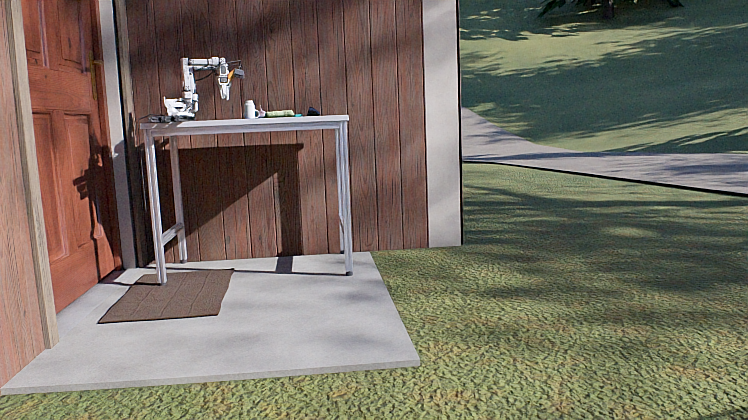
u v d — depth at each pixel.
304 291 2.502
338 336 1.959
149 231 3.177
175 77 3.079
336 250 3.302
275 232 3.253
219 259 3.239
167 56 3.060
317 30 3.126
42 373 1.724
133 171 2.959
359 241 3.309
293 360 1.772
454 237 3.365
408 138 3.257
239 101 3.132
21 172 1.828
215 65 2.634
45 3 2.291
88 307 2.358
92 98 2.776
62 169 2.397
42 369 1.753
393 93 3.214
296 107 3.169
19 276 1.780
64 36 2.478
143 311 2.273
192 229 3.200
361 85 3.189
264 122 2.579
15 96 1.798
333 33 3.135
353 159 3.241
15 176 1.788
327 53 3.146
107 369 1.744
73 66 2.589
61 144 2.398
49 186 2.273
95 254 2.717
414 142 3.264
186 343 1.941
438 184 3.312
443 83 3.235
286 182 3.219
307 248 3.283
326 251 3.297
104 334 2.050
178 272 2.877
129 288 2.645
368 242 3.316
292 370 1.708
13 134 1.787
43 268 1.904
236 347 1.892
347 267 2.720
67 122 2.492
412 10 3.162
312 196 3.245
